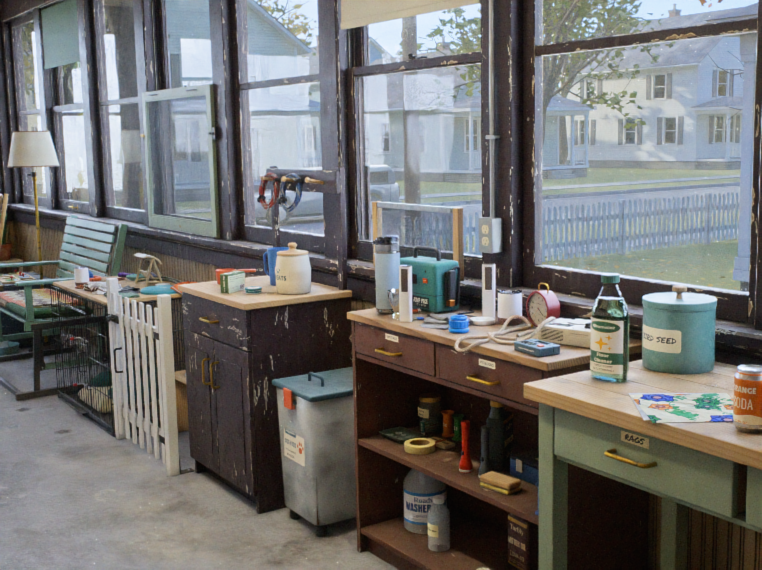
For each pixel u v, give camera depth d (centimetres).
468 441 298.0
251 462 373.2
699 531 266.9
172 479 418.3
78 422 506.8
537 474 284.9
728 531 259.2
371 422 336.8
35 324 554.8
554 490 229.8
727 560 260.3
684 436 192.1
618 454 210.8
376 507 341.9
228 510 381.9
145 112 566.4
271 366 373.2
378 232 377.5
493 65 315.0
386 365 315.4
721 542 261.1
